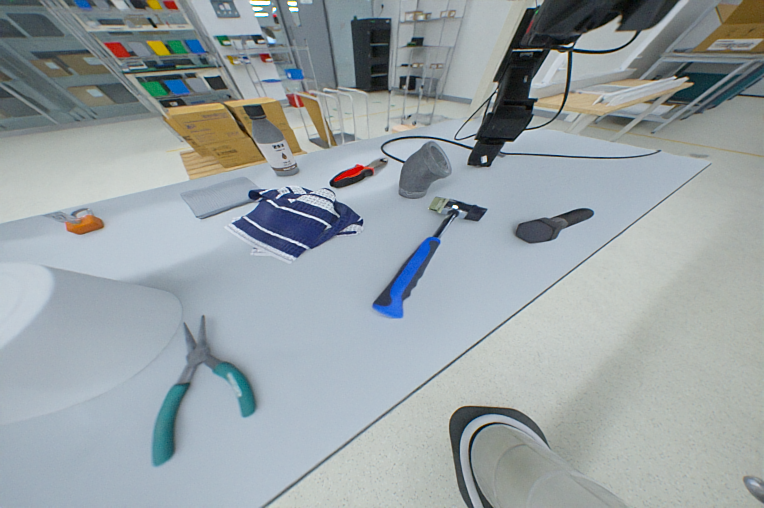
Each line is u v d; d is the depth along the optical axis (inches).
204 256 10.88
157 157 91.45
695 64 87.74
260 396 6.52
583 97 39.85
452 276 9.54
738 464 23.08
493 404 27.41
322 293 9.10
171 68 113.90
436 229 10.84
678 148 82.93
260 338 7.79
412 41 141.49
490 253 10.48
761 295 37.29
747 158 75.15
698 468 22.96
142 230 12.56
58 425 6.15
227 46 121.69
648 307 36.29
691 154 78.75
